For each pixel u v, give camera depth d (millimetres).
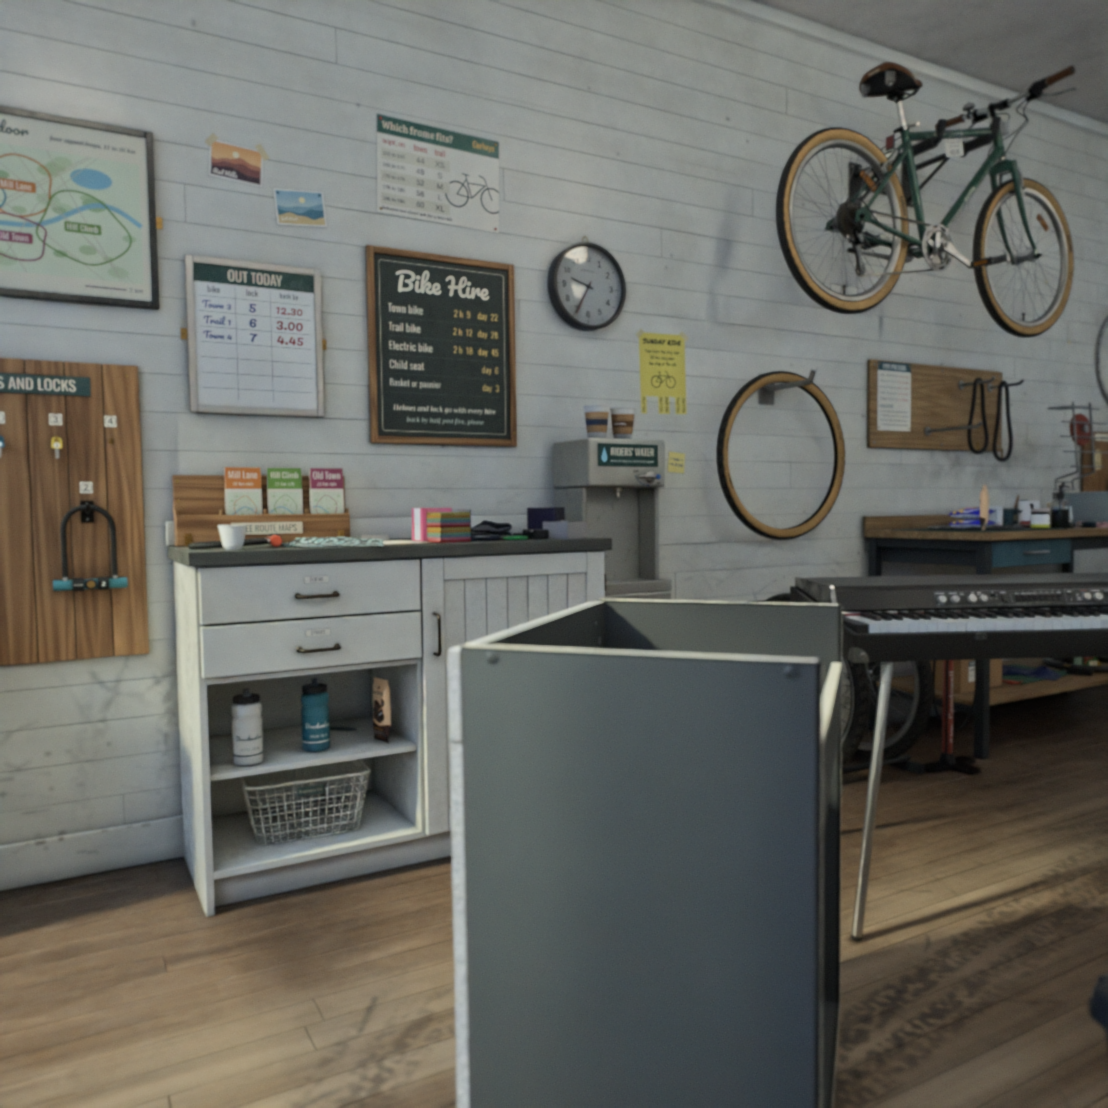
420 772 2453
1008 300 4326
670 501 3389
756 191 3529
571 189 3122
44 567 2370
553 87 3070
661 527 3373
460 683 1131
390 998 1818
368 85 2757
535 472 3100
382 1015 1757
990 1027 1691
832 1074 1372
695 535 3454
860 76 3778
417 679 2440
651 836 1057
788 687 994
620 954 1079
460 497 2967
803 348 3687
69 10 2361
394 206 2812
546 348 3100
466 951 1150
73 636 2410
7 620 2334
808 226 3671
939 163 4043
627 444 2958
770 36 3529
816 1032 1005
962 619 2163
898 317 3956
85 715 2450
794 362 3666
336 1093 1524
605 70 3168
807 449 3722
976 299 4209
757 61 3503
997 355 4304
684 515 3424
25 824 2392
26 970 1949
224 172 2563
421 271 2853
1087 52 3877
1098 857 2491
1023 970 1895
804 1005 1008
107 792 2486
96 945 2058
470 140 2927
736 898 1027
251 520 2570
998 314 3722
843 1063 1588
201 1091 1533
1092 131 4593
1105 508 4001
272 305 2631
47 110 2346
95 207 2396
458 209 2917
